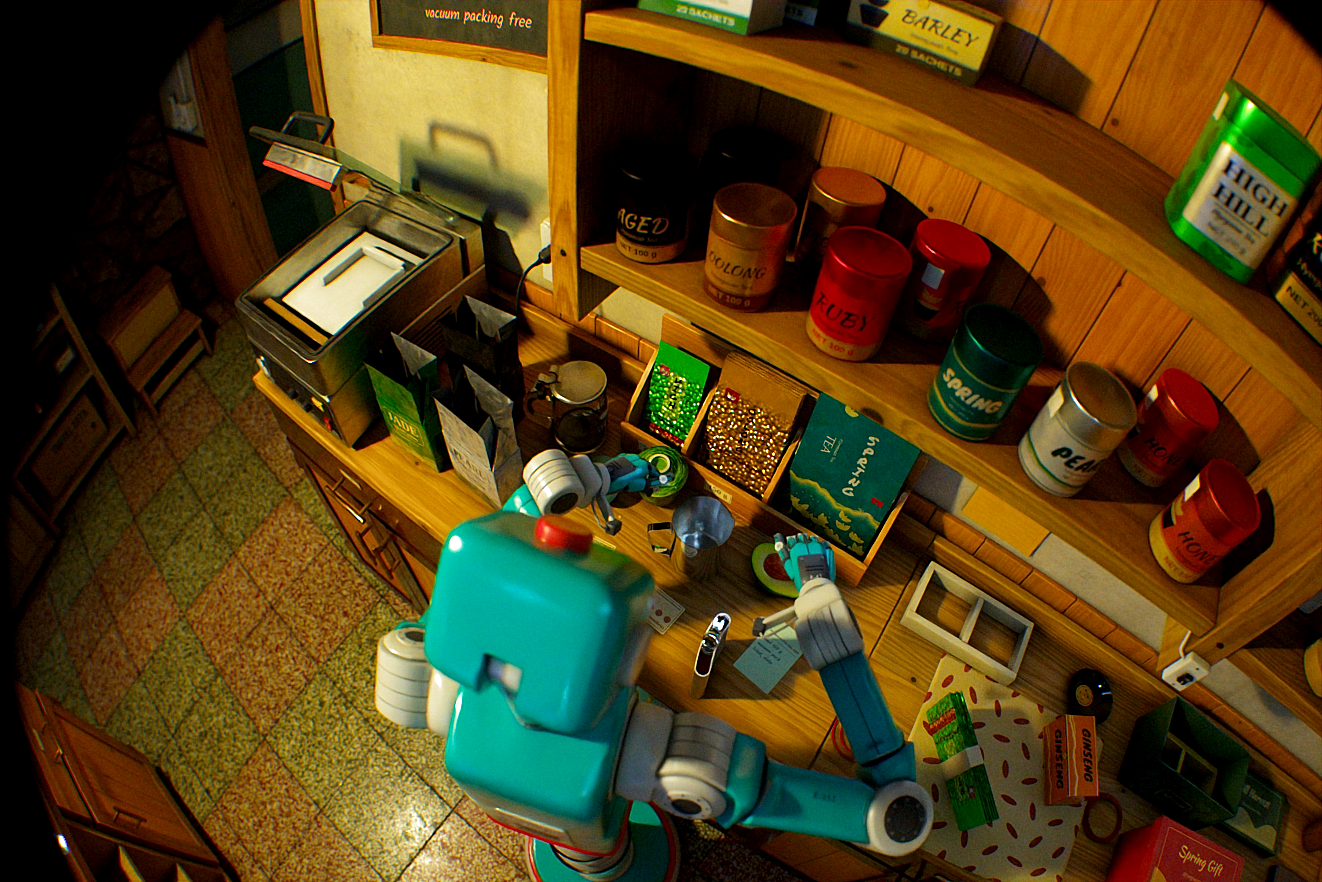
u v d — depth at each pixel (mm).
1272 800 990
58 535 1657
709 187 735
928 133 442
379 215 1088
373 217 1103
